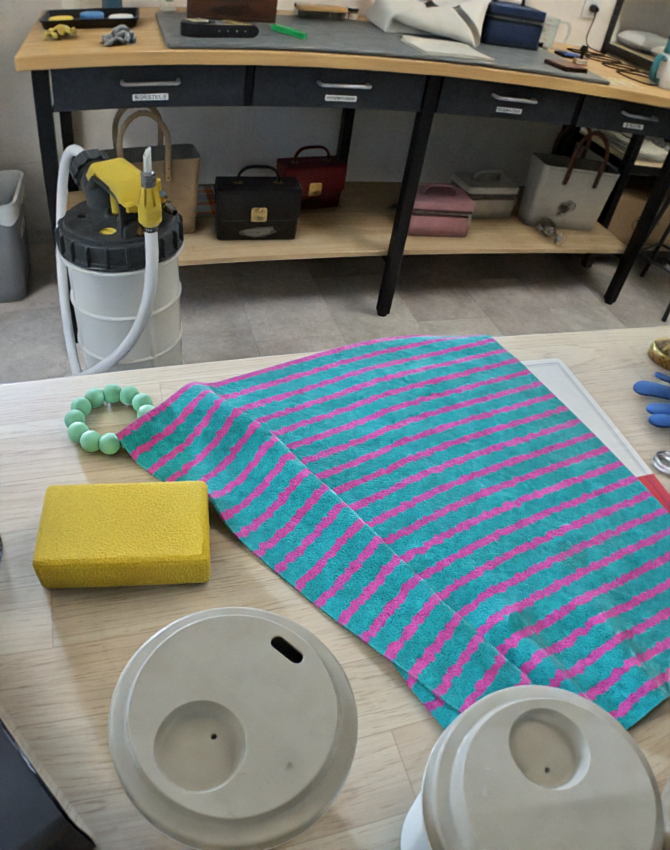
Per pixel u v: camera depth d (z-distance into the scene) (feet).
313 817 0.610
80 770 0.895
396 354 1.758
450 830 0.610
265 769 0.617
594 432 1.625
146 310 4.112
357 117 7.641
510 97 5.590
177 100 4.794
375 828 0.892
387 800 0.926
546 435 1.581
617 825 0.600
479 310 7.585
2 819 0.668
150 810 0.589
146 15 5.512
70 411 1.389
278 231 6.506
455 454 1.490
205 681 0.676
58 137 6.700
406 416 1.566
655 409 1.681
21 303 6.607
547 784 0.653
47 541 1.087
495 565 1.269
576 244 7.553
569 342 1.938
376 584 1.191
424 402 1.613
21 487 1.274
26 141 6.603
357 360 1.716
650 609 1.236
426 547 1.288
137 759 0.611
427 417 1.573
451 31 5.636
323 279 7.645
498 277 8.275
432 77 5.240
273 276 7.559
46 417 1.429
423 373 1.699
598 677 1.110
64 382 1.523
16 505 1.239
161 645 0.700
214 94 4.849
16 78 6.054
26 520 1.217
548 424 1.613
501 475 1.458
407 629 1.131
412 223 6.924
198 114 7.036
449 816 0.620
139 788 0.603
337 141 7.814
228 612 0.771
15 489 1.268
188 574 1.134
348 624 1.135
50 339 6.210
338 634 1.132
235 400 1.541
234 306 6.996
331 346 6.667
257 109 7.203
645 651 1.160
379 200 7.673
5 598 1.087
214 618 0.733
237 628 0.727
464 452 1.499
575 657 1.139
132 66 4.479
